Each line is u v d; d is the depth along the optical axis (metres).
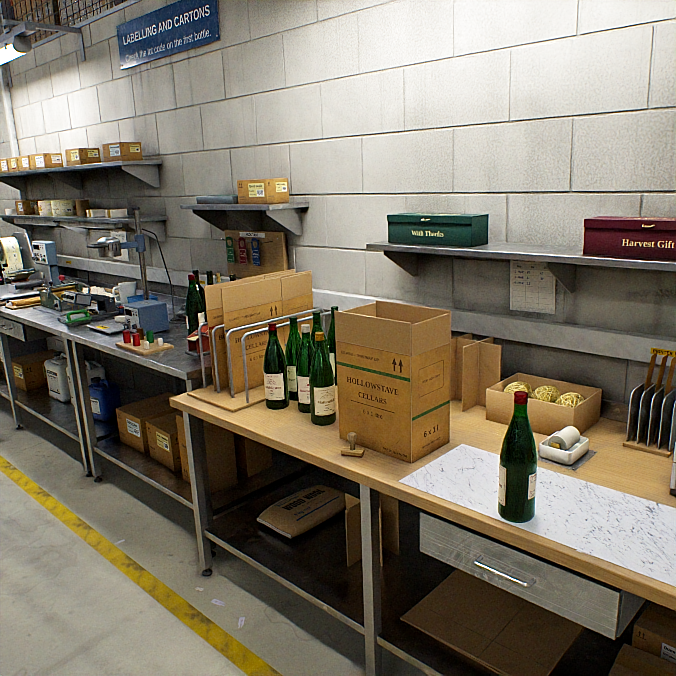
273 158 2.982
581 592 1.367
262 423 2.167
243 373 2.446
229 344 2.341
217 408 2.326
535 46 2.007
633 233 1.754
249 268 3.217
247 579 2.623
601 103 1.906
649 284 1.923
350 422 1.962
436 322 1.800
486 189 2.241
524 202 2.151
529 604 2.050
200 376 2.558
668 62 1.755
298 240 2.983
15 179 5.054
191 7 3.154
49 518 3.164
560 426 1.932
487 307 2.343
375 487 1.747
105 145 3.674
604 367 2.079
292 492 2.880
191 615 2.416
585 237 1.851
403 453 1.832
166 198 3.700
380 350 1.808
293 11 2.694
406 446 1.818
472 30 2.145
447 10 2.193
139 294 4.123
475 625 1.967
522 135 2.103
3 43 3.746
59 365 4.127
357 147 2.611
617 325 2.019
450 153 2.311
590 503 1.561
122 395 4.290
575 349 2.082
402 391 1.783
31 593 2.580
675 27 1.724
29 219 4.674
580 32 1.902
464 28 2.164
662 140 1.811
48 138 4.645
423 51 2.296
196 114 3.325
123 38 3.646
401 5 2.317
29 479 3.597
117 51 3.733
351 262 2.775
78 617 2.426
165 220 3.759
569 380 2.176
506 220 2.215
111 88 3.870
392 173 2.515
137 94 3.680
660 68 1.773
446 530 1.604
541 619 1.979
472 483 1.689
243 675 2.111
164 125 3.554
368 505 1.836
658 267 1.670
